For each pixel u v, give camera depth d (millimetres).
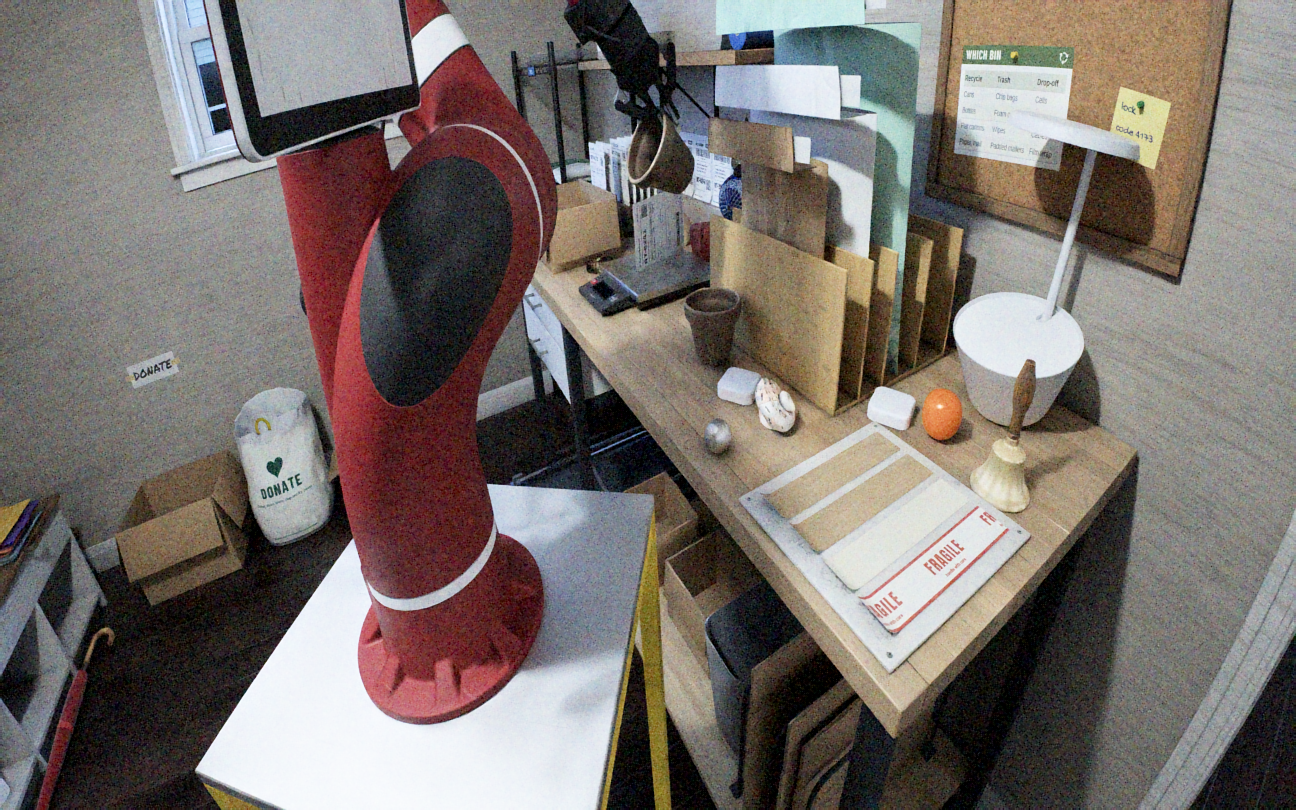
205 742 1436
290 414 2000
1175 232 597
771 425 802
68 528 1724
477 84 494
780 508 678
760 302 955
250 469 1971
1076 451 716
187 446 2105
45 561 1547
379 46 386
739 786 1121
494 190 371
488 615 495
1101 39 631
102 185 1661
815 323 831
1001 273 876
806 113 741
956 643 511
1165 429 668
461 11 2127
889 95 748
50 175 1546
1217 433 598
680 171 891
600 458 2159
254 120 246
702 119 1636
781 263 876
